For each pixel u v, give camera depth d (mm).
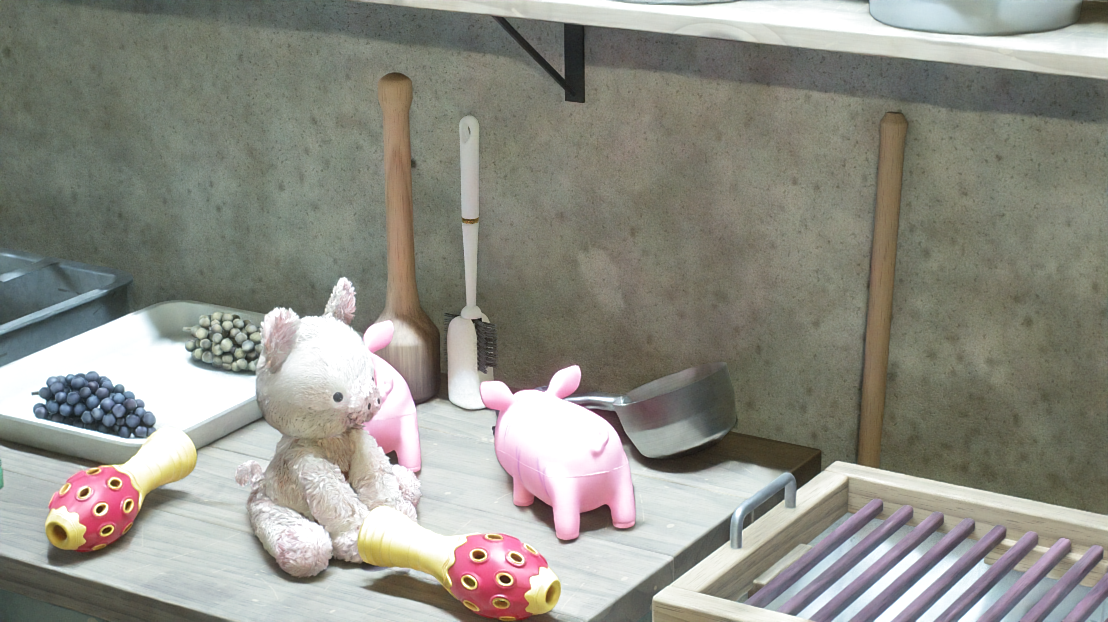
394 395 2363
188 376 2678
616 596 2102
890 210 2302
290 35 2694
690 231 2473
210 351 2711
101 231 2947
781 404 2471
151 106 2842
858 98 2324
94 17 2853
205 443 2467
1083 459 2299
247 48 2735
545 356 2622
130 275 2872
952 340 2341
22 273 2881
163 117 2836
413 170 2651
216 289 2867
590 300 2568
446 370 2705
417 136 2635
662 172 2472
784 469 2389
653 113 2458
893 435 2408
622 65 2463
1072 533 2151
